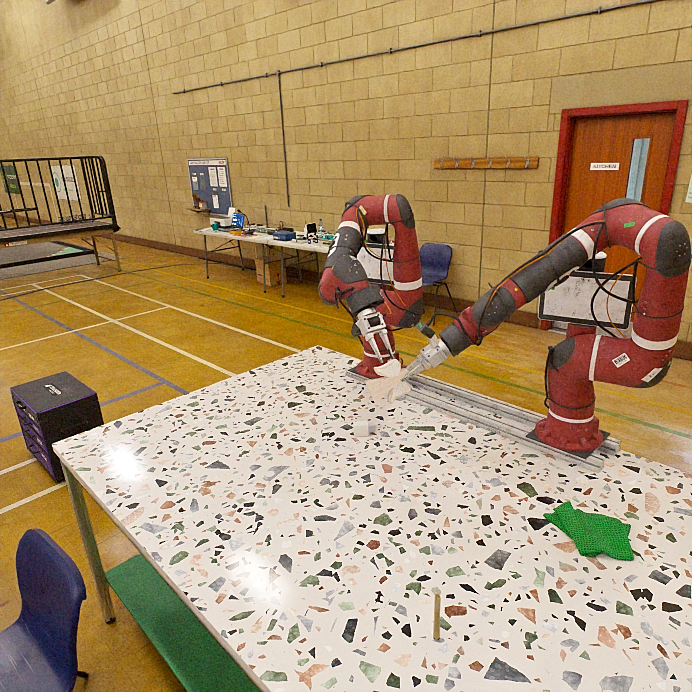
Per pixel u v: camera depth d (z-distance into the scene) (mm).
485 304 1324
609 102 4360
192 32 7980
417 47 5437
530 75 4737
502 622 1118
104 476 1685
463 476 1612
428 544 1344
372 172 6319
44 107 12901
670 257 1187
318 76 6483
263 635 1111
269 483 1616
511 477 1597
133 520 1477
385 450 1766
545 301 1600
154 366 4816
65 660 1465
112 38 9686
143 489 1612
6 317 6507
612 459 1666
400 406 2058
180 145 9106
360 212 1793
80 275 8656
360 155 6374
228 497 1559
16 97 14064
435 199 5807
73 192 13124
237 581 1253
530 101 4801
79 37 10583
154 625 1894
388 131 5988
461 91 5238
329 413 2027
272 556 1325
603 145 4565
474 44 5013
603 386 4077
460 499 1508
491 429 1847
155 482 1644
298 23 6465
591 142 4625
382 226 6449
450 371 4456
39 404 3035
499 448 1751
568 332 1598
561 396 1627
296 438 1861
